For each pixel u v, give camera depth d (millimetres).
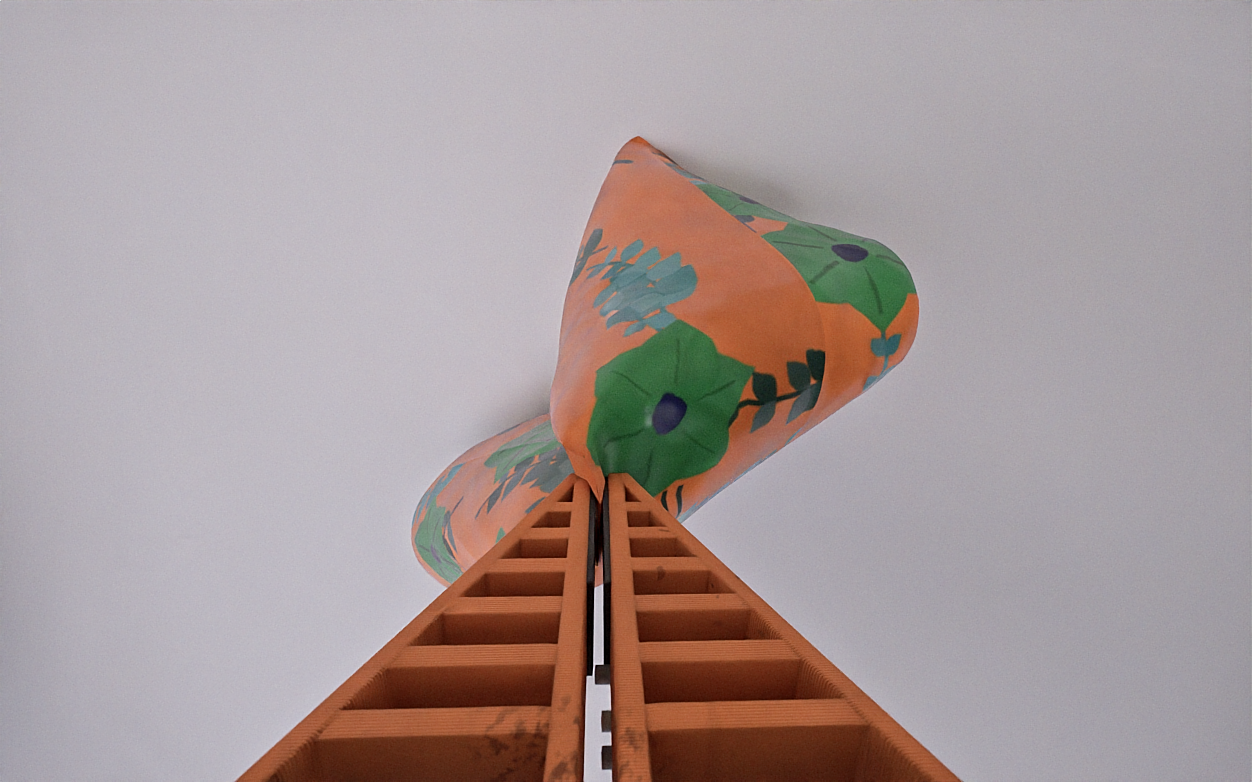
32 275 317
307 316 301
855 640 311
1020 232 242
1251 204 228
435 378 301
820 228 183
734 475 149
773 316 143
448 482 236
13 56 282
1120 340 249
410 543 334
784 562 303
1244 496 260
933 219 245
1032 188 237
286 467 331
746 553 305
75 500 361
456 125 262
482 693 70
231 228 292
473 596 85
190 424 331
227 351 314
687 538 98
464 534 189
